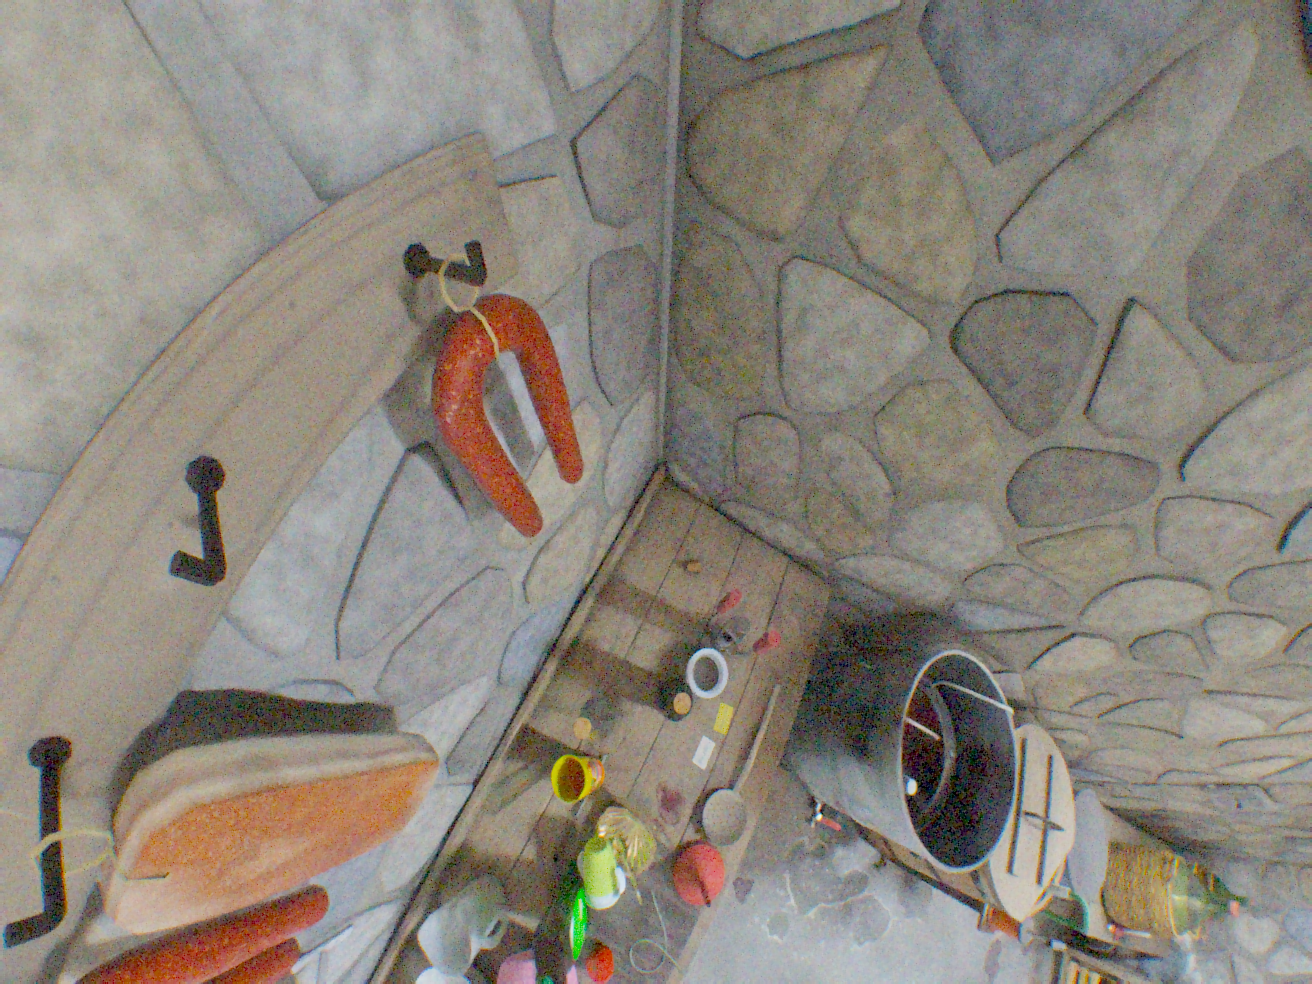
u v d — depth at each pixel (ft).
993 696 1.641
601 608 2.565
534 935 1.455
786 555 2.921
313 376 0.373
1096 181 0.357
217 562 0.187
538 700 2.162
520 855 1.720
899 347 1.143
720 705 2.261
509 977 1.067
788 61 0.688
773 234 1.160
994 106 0.442
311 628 0.541
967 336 0.923
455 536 0.969
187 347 0.180
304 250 0.285
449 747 1.369
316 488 0.482
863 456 1.661
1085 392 0.696
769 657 2.427
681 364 2.031
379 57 0.256
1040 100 0.351
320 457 0.431
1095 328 0.559
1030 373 0.815
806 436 1.855
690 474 2.917
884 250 0.942
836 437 1.714
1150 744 1.082
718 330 1.674
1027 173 0.494
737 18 0.636
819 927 3.137
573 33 0.499
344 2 0.170
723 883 1.689
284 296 0.284
